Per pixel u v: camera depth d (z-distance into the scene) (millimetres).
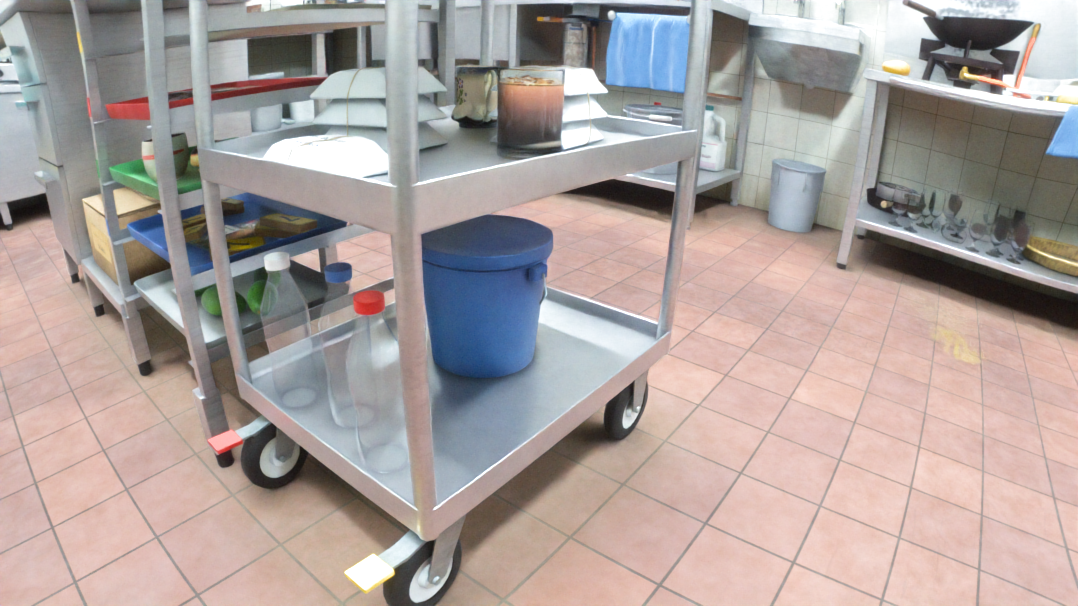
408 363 521
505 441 755
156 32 615
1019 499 866
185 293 784
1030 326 1587
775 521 870
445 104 1079
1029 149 1766
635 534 853
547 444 761
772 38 1972
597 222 2287
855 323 1544
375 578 608
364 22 979
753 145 2542
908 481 938
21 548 702
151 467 915
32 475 846
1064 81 1358
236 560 759
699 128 2066
